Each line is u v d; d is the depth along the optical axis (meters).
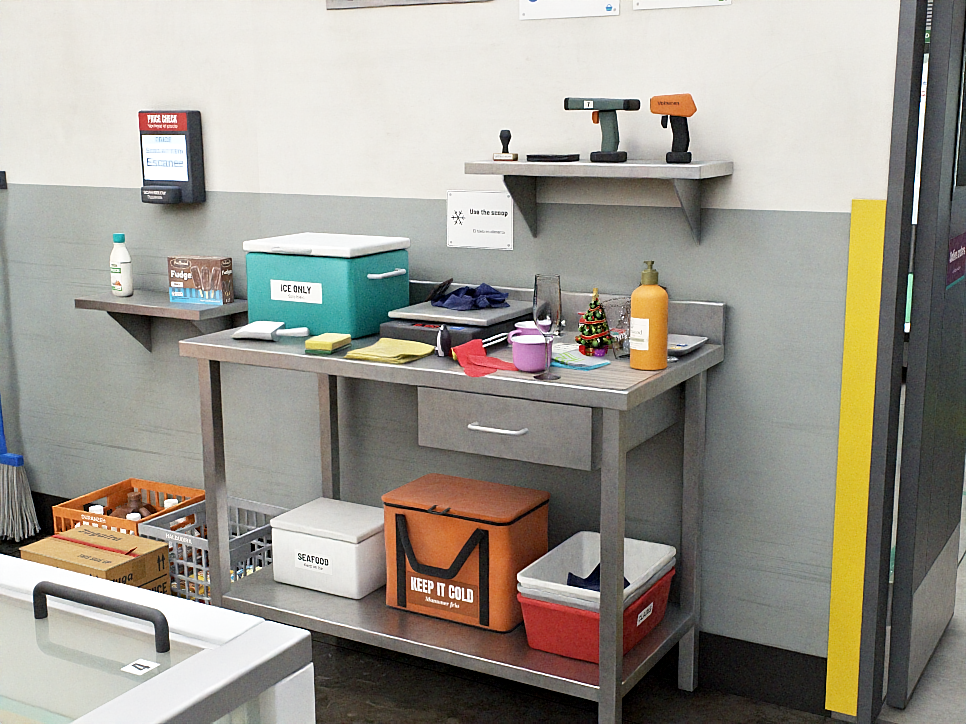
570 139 3.071
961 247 3.079
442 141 3.256
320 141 3.454
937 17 2.701
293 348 2.933
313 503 3.356
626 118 2.987
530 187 3.114
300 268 3.071
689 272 2.978
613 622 2.603
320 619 3.020
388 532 3.043
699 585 3.051
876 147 2.710
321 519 3.224
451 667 3.284
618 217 3.045
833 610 2.950
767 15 2.776
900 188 2.693
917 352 2.850
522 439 2.611
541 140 3.111
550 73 3.066
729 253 2.920
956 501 3.418
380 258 3.100
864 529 2.876
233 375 3.778
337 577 3.149
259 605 3.114
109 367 4.042
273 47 3.475
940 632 3.383
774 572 3.011
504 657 2.801
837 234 2.786
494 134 3.175
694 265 2.969
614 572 2.580
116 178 3.870
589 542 3.093
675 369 2.678
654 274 2.627
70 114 3.918
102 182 3.904
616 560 2.573
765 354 2.921
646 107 2.957
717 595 3.098
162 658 1.475
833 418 2.868
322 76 3.410
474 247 3.264
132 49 3.738
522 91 3.113
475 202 3.237
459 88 3.202
